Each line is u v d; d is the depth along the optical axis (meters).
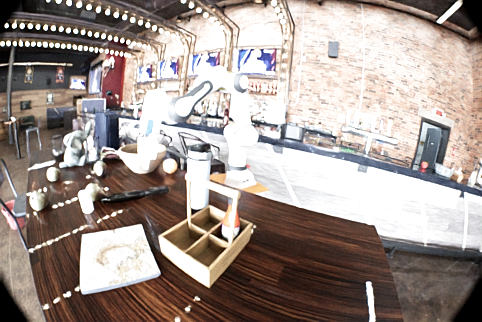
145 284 0.273
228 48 4.712
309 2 3.520
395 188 1.332
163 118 0.644
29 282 0.394
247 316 0.244
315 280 0.335
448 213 0.964
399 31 2.552
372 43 3.079
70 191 0.508
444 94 2.280
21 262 0.468
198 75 5.360
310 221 0.604
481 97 1.309
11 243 0.517
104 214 0.457
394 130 3.321
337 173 1.629
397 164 1.170
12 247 0.497
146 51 6.903
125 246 0.347
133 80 7.718
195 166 0.547
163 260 0.357
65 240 0.286
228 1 4.591
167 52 6.247
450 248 0.907
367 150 1.814
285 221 0.599
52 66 5.753
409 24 2.303
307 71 4.129
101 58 7.183
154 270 0.305
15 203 0.480
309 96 4.261
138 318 0.190
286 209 0.685
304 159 1.770
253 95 4.980
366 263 0.366
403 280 0.904
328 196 1.711
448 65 1.969
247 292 0.304
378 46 3.019
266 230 0.541
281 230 0.545
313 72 4.061
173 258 0.348
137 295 0.240
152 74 6.819
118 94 8.489
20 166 1.754
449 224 0.948
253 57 4.357
